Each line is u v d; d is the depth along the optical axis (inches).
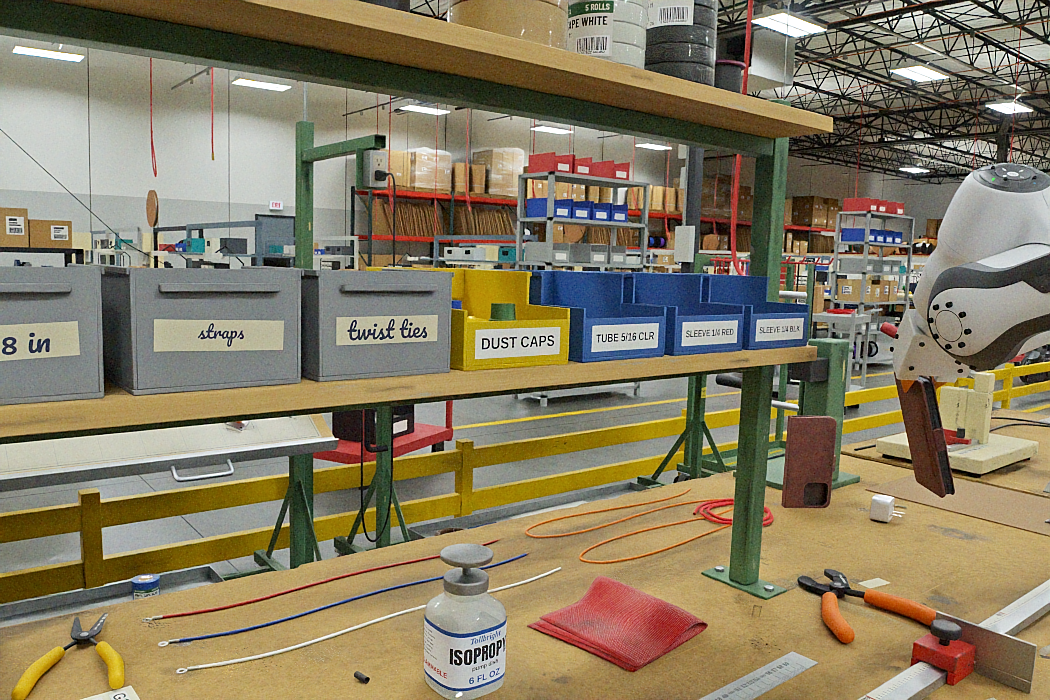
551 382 25.85
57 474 71.64
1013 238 30.14
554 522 48.19
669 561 42.39
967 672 30.69
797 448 51.86
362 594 37.04
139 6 19.08
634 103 29.52
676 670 30.94
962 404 67.03
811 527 48.55
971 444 65.18
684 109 30.32
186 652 30.99
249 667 30.07
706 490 55.97
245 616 34.32
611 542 45.04
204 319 19.17
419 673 30.14
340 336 21.41
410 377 22.63
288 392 20.41
